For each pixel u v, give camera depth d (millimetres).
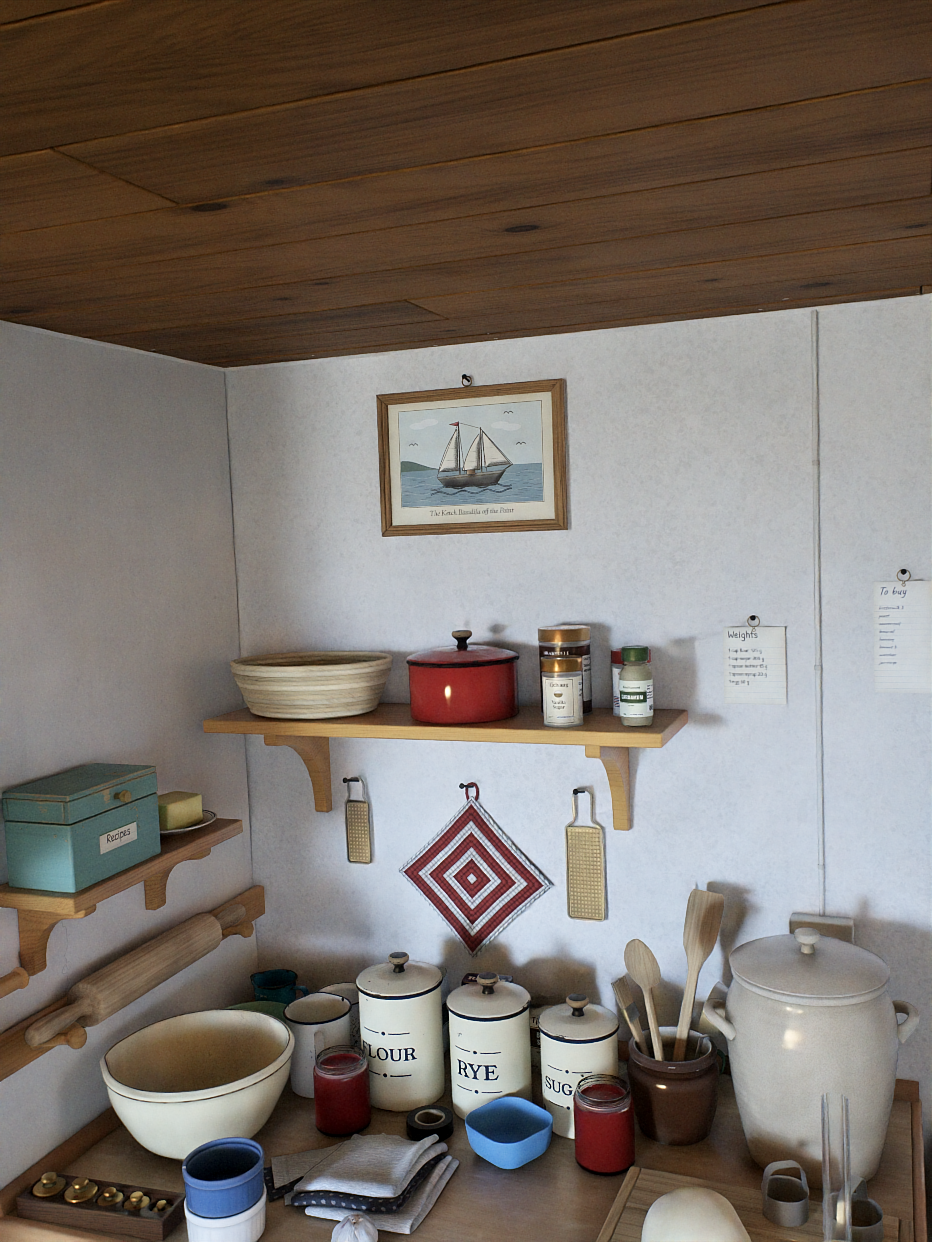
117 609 1586
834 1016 1313
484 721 1563
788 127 807
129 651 1610
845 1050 1305
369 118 757
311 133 781
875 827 1540
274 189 904
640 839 1659
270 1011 1778
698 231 1087
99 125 753
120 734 1591
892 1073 1347
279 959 1907
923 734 1507
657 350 1585
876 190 976
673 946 1657
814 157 877
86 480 1528
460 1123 1520
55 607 1470
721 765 1605
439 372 1705
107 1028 1562
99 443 1552
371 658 1758
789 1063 1319
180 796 1593
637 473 1611
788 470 1536
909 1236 1225
